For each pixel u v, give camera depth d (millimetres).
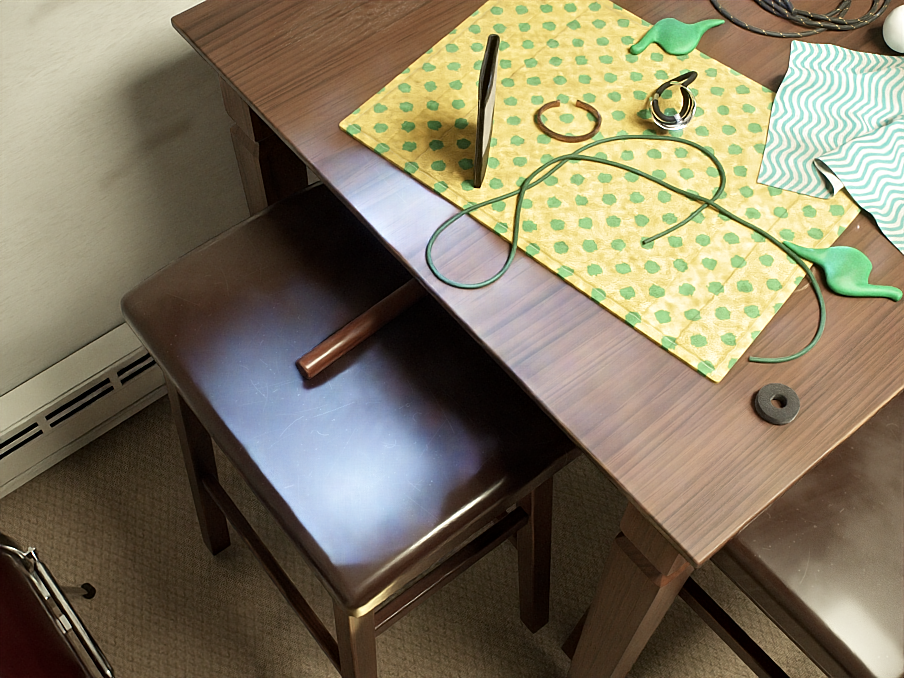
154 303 1222
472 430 1141
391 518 1087
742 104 1163
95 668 1706
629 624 1190
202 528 1745
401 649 1732
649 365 996
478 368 1190
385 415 1155
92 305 1741
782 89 1159
